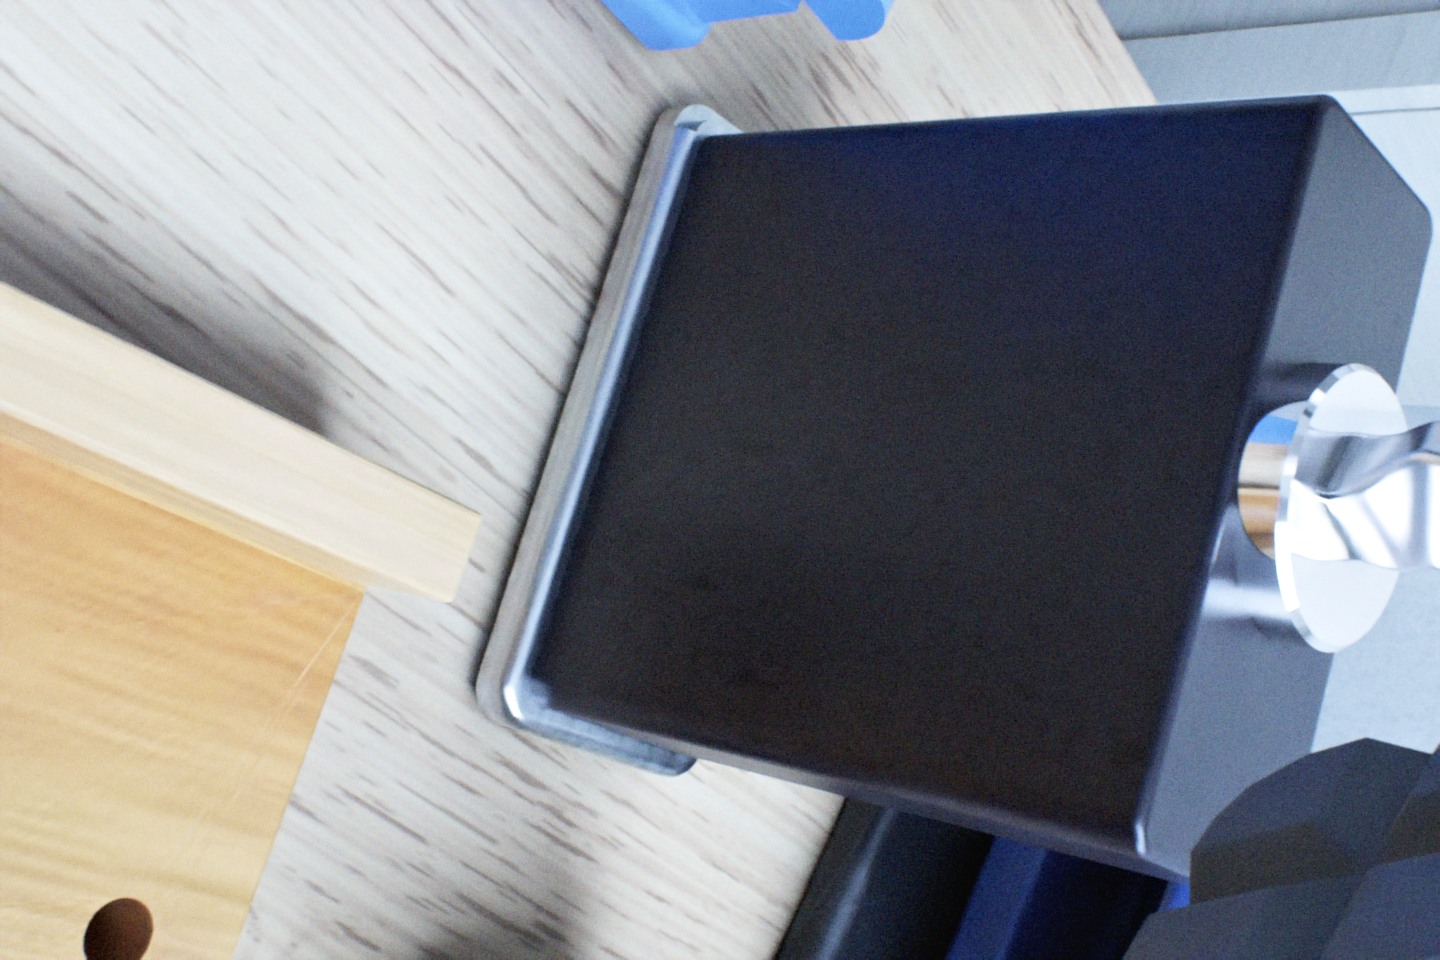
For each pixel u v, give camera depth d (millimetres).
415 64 248
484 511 263
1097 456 210
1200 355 206
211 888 217
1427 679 1248
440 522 215
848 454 235
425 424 254
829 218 251
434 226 252
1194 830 200
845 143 254
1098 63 365
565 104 267
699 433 254
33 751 200
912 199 242
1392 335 225
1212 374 204
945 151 241
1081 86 362
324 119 238
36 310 178
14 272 210
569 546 262
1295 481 197
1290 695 214
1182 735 196
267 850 222
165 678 210
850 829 321
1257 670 207
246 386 233
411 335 251
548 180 266
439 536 215
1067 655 204
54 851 203
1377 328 222
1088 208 223
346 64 240
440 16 250
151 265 222
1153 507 203
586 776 282
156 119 221
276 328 236
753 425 247
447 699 261
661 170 271
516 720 259
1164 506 203
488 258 259
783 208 258
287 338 237
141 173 220
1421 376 1313
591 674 252
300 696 224
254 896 241
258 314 234
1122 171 222
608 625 253
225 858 218
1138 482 206
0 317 175
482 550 263
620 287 269
